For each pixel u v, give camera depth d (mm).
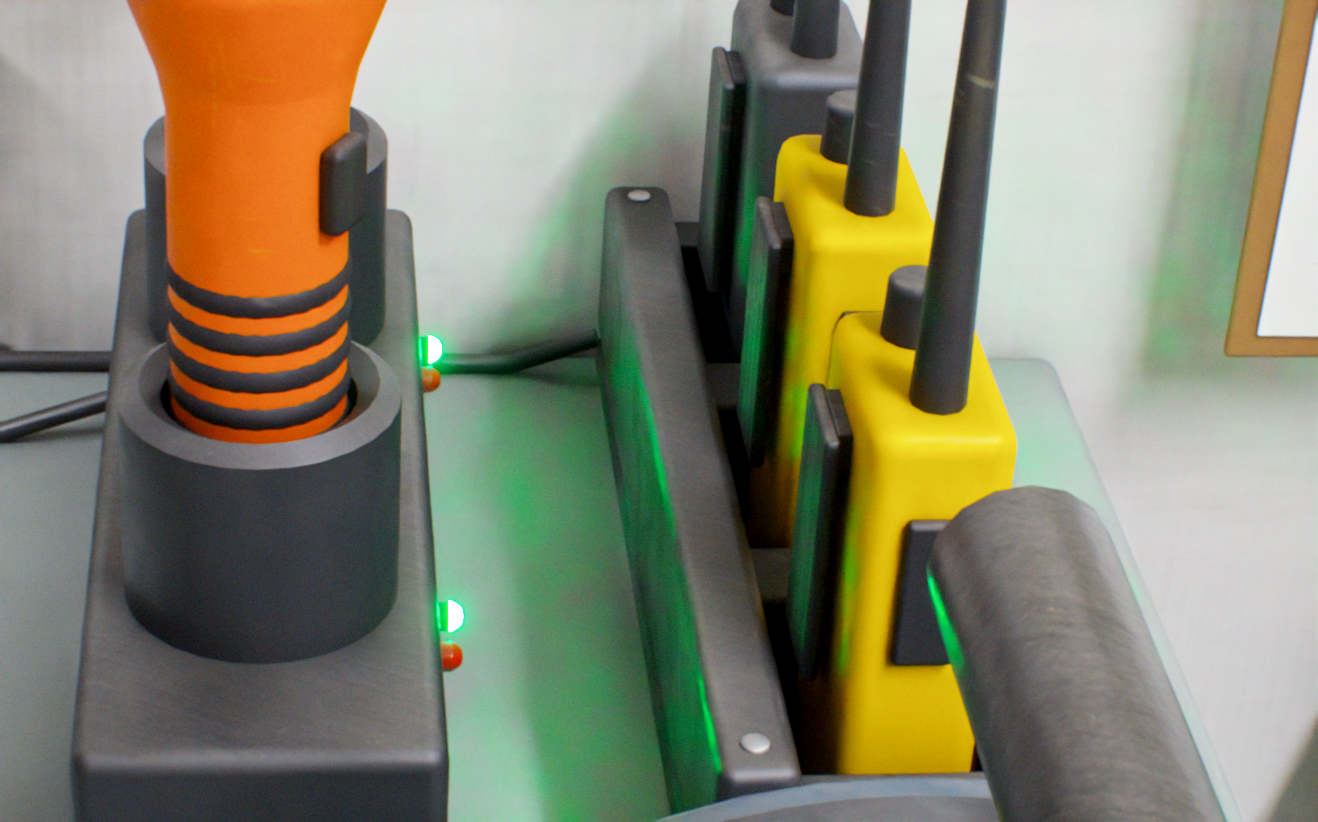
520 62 843
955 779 504
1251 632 979
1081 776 360
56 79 830
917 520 614
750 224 777
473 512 810
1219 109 875
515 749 722
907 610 623
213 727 623
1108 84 867
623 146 860
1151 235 895
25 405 843
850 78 757
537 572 788
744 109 776
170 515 629
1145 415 929
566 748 723
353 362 655
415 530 693
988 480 611
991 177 879
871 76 669
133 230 811
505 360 872
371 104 845
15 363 855
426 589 673
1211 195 890
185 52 578
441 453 835
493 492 820
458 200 864
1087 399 923
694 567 684
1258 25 862
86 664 641
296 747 620
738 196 787
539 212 869
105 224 855
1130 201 888
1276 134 832
